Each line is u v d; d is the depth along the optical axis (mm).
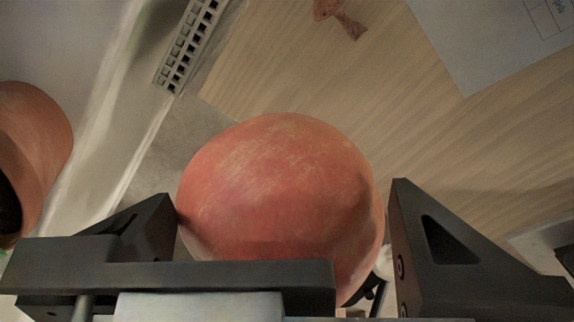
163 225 149
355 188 138
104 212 1401
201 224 142
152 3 448
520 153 427
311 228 131
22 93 305
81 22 286
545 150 420
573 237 455
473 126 422
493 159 437
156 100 992
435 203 127
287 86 445
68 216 725
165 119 1358
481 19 368
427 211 126
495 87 397
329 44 411
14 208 291
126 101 628
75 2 279
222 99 472
